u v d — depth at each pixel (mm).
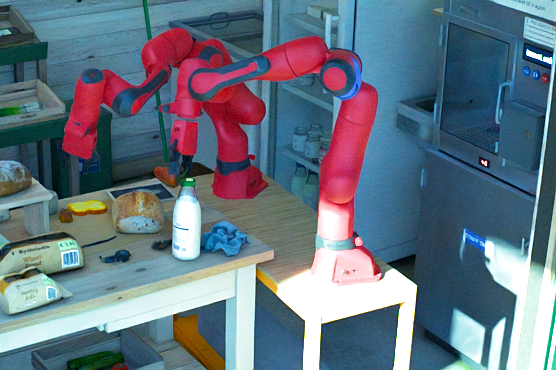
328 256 3434
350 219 3408
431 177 4247
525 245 3840
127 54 5817
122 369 3846
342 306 3331
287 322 4687
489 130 4211
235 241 3464
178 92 3400
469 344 4249
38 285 3075
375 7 4584
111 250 3450
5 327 3023
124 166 6032
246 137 3992
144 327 4609
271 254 3493
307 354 3351
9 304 3032
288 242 3711
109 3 5650
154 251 3453
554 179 3510
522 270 3921
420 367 4384
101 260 3384
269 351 3994
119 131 5953
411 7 4698
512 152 3777
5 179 3307
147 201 3568
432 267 4349
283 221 3863
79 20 5586
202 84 3267
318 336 3327
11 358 4340
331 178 3275
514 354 3831
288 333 4116
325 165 3324
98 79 3291
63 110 4909
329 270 3440
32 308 3079
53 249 3250
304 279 3471
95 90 3292
